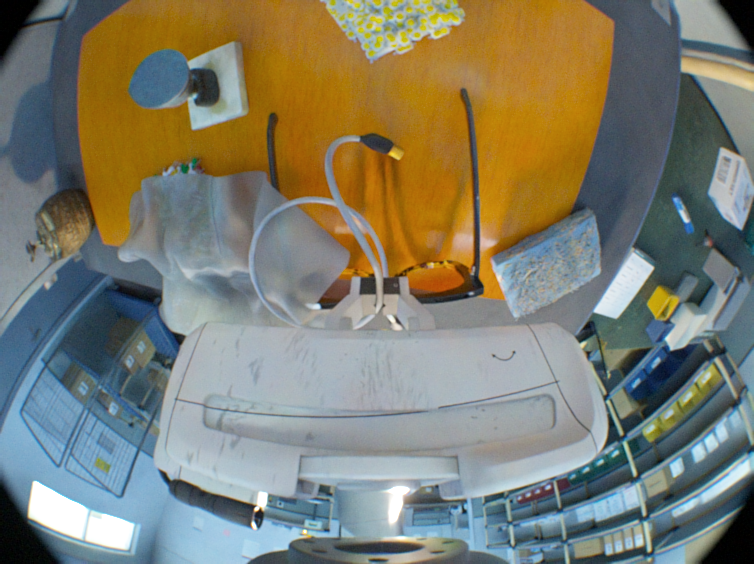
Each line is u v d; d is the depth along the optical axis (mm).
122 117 148
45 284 213
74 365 939
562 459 56
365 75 150
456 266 211
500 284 239
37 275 169
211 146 178
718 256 249
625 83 118
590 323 404
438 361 101
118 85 126
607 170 170
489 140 171
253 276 177
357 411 87
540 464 57
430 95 156
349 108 165
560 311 269
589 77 126
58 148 145
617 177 171
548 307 266
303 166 191
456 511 3370
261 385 91
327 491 2602
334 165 190
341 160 188
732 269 199
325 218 216
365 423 84
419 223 215
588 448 57
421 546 58
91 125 142
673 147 196
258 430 78
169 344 1756
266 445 72
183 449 65
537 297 232
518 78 140
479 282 179
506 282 223
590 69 121
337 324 125
